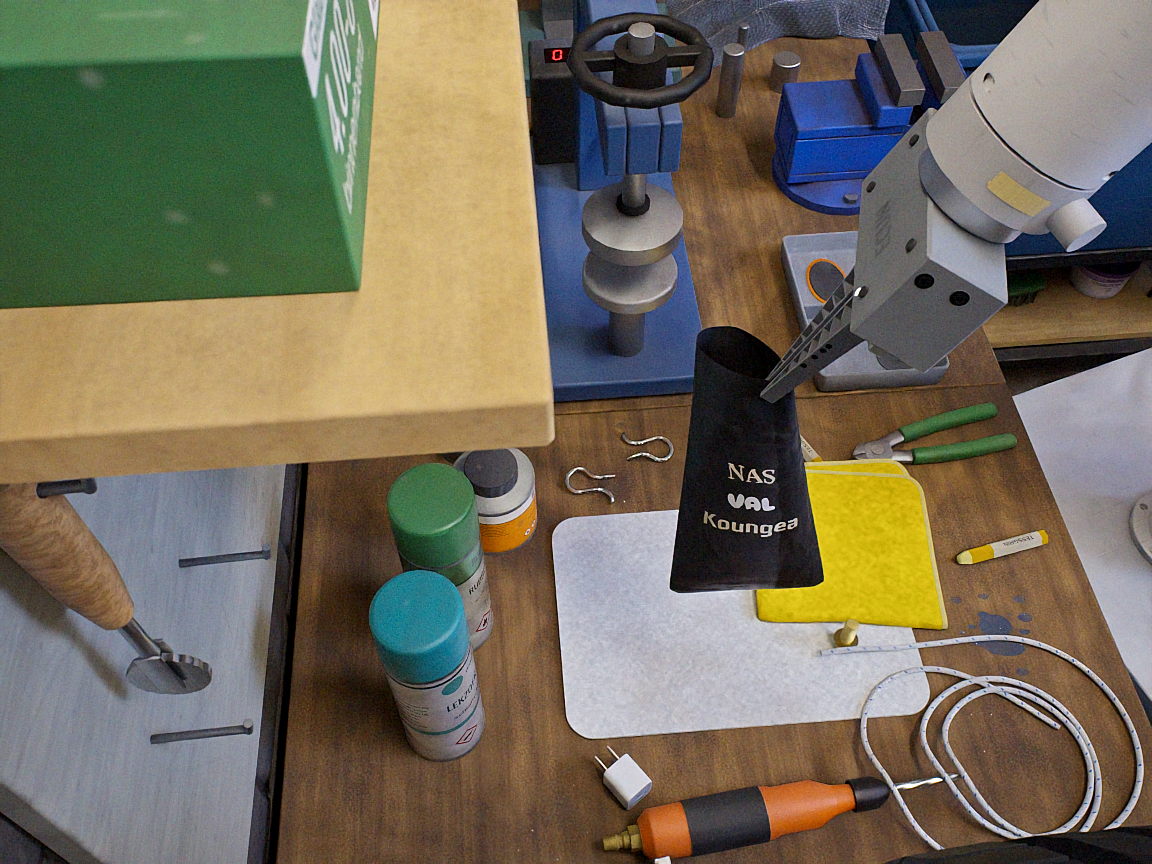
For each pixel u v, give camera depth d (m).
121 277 0.269
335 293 0.279
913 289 0.486
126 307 0.276
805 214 1.253
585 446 1.061
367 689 0.914
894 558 0.969
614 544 0.990
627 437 1.062
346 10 0.282
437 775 0.870
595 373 1.077
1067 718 0.892
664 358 1.087
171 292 0.274
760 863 0.827
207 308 0.276
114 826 0.518
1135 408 1.297
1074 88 0.437
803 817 0.815
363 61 0.307
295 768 0.875
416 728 0.828
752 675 0.913
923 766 0.870
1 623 0.423
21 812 0.445
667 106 0.849
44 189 0.246
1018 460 1.045
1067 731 0.886
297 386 0.260
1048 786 0.860
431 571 0.813
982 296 0.480
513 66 0.335
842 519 0.994
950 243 0.485
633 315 1.042
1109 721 0.891
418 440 0.265
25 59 0.222
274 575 0.861
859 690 0.904
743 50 1.292
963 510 1.012
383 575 0.978
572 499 1.024
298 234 0.261
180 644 0.628
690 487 0.715
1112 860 0.329
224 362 0.265
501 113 0.321
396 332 0.270
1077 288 2.182
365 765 0.875
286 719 0.948
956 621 0.945
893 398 1.092
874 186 0.572
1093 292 2.161
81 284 0.270
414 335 0.270
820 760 0.873
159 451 0.261
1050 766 0.869
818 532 0.986
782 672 0.914
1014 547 0.975
